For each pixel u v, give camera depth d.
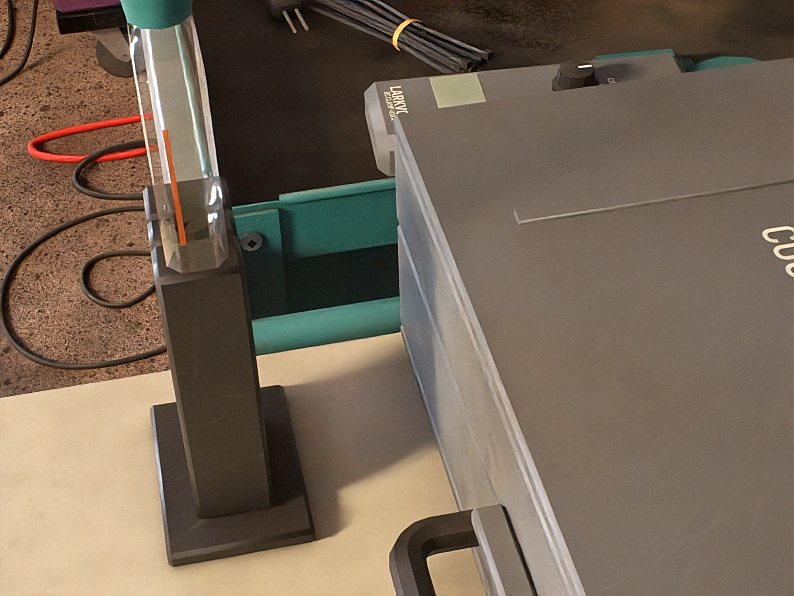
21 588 0.572
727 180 0.553
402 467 0.615
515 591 0.464
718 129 0.583
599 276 0.514
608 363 0.480
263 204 0.729
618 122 0.589
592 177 0.560
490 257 0.524
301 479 0.602
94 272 2.157
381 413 0.641
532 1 0.951
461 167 0.568
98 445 0.631
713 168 0.562
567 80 0.804
